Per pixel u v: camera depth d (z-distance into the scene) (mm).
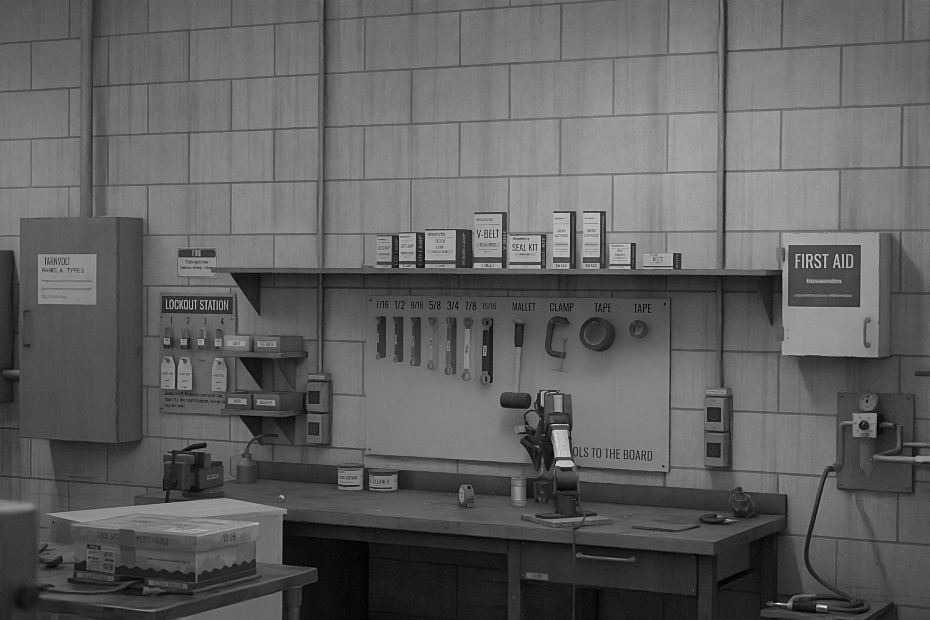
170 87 7230
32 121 7566
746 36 6104
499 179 6548
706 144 6176
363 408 6831
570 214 6240
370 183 6802
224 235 7118
